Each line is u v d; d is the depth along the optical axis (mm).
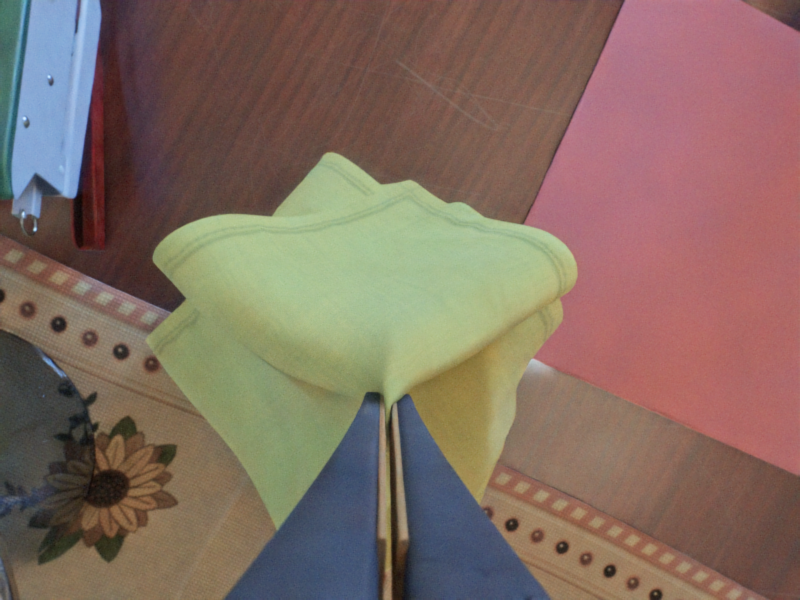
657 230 291
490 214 285
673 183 289
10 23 192
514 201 286
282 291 162
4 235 268
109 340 273
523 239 175
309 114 274
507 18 277
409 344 139
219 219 175
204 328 243
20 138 192
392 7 273
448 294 154
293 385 182
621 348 295
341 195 218
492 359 185
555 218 286
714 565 312
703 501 308
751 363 301
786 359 302
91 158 265
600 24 281
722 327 298
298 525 77
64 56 222
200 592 289
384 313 150
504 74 280
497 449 217
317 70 272
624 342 294
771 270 297
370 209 212
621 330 294
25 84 195
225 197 274
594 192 286
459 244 186
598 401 298
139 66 266
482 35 277
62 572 282
